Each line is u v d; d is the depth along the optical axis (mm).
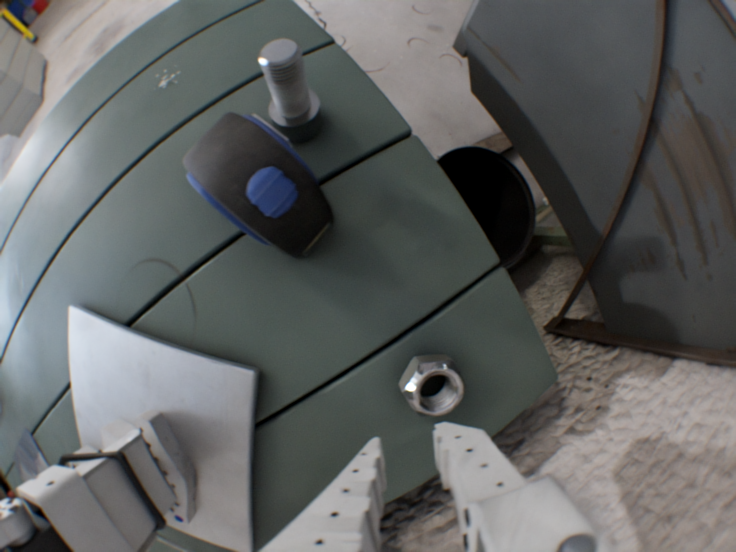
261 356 149
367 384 154
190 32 150
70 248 134
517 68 175
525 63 164
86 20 590
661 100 86
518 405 162
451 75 755
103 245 139
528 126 210
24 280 123
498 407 161
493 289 163
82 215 137
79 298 134
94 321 126
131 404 127
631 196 151
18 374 114
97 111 141
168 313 143
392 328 156
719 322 100
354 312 155
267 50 91
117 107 142
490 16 154
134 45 144
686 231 114
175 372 132
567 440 181
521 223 538
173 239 146
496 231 630
